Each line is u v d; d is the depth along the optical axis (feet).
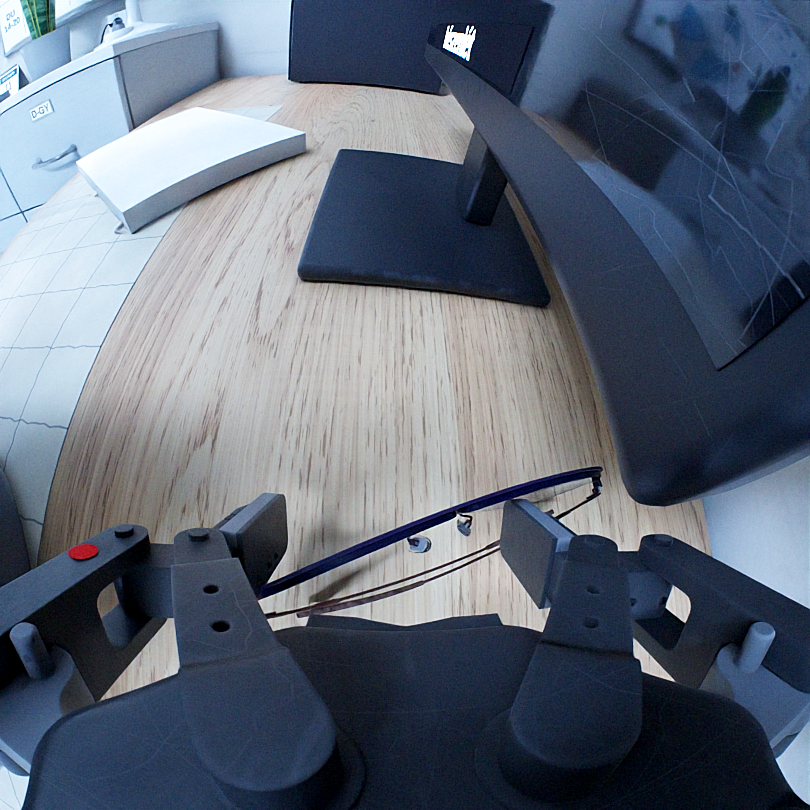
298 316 0.616
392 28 1.342
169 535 0.390
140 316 0.554
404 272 0.669
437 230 0.769
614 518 0.526
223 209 0.759
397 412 0.556
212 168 0.746
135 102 1.061
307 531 0.440
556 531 0.257
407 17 1.269
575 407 0.629
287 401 0.530
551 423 0.600
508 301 0.741
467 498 0.506
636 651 0.404
